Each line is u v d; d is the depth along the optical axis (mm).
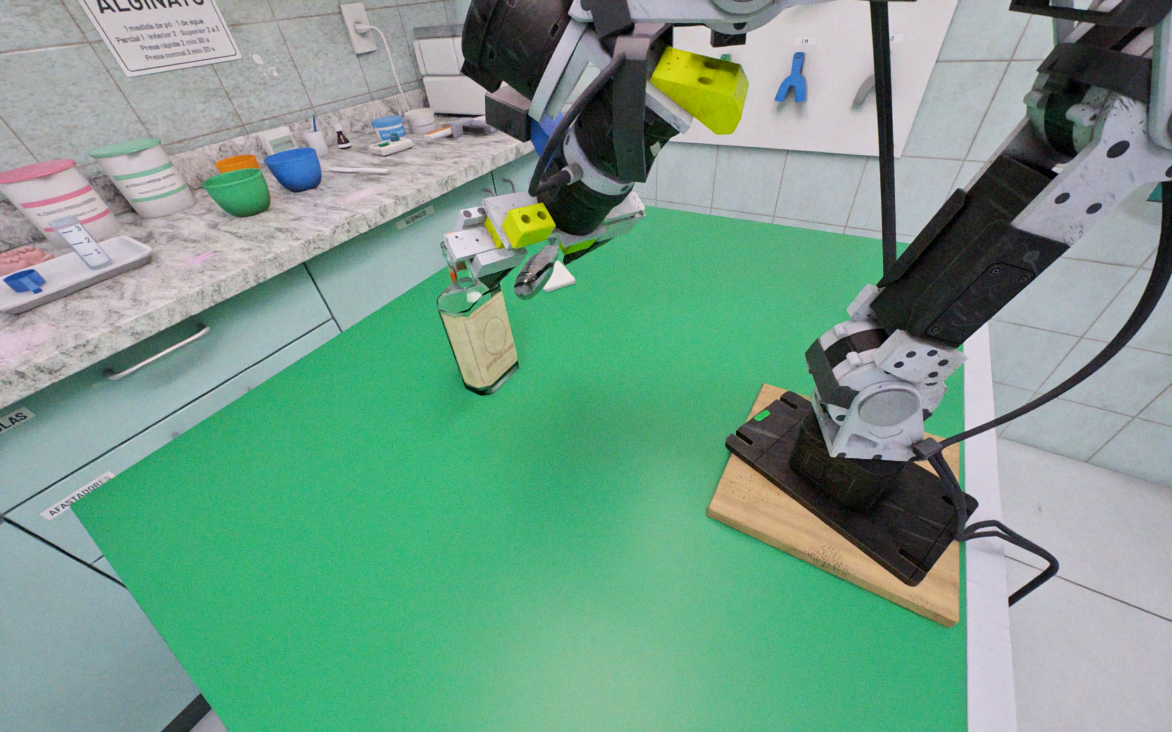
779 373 627
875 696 347
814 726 336
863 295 372
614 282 856
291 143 1174
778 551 438
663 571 433
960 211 303
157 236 860
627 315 768
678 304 780
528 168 1275
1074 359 1164
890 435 379
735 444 508
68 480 646
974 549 426
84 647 723
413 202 942
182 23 997
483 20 233
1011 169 275
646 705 355
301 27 1188
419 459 567
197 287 675
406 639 407
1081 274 1058
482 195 1157
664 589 421
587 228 344
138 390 682
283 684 389
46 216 812
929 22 941
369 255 939
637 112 238
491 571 448
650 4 213
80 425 639
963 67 965
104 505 555
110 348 610
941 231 314
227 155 1120
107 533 523
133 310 636
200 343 732
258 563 477
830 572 417
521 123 314
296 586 454
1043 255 265
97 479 673
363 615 427
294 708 374
